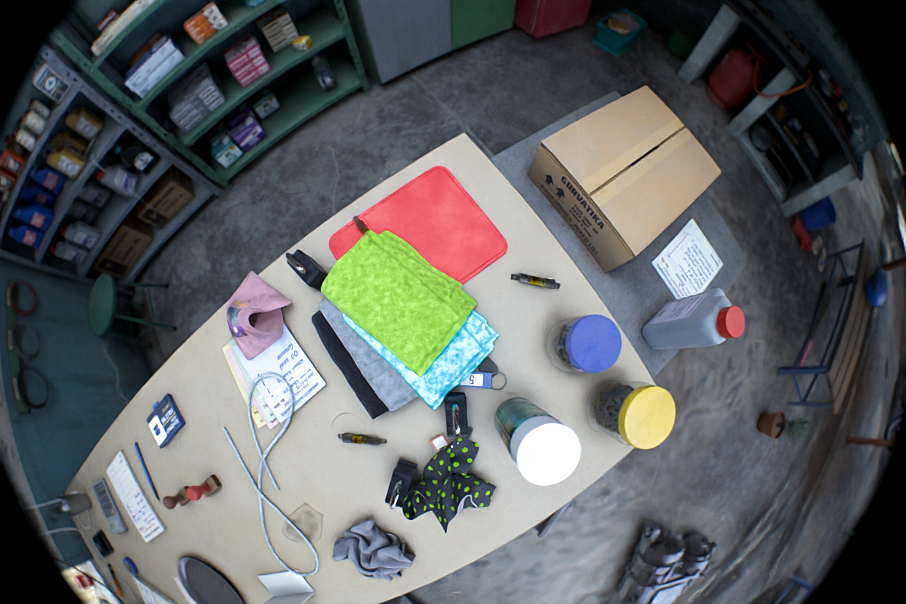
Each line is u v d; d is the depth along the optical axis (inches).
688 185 20.72
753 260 54.05
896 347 42.74
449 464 15.60
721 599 38.46
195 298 56.58
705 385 50.40
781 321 51.31
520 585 45.39
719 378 50.41
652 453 48.90
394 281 16.97
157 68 27.88
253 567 16.13
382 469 17.51
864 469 36.14
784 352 50.02
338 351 18.03
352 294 16.53
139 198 41.91
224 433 17.99
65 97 16.70
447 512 16.08
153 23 25.85
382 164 59.52
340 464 17.60
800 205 48.43
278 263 19.77
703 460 47.72
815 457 43.40
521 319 18.71
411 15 47.06
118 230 44.78
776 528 40.99
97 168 37.93
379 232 19.76
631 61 63.73
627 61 63.69
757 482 45.07
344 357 17.98
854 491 35.23
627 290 24.66
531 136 27.20
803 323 50.71
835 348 33.52
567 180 21.77
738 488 45.49
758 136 53.77
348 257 17.11
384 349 16.57
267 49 45.59
